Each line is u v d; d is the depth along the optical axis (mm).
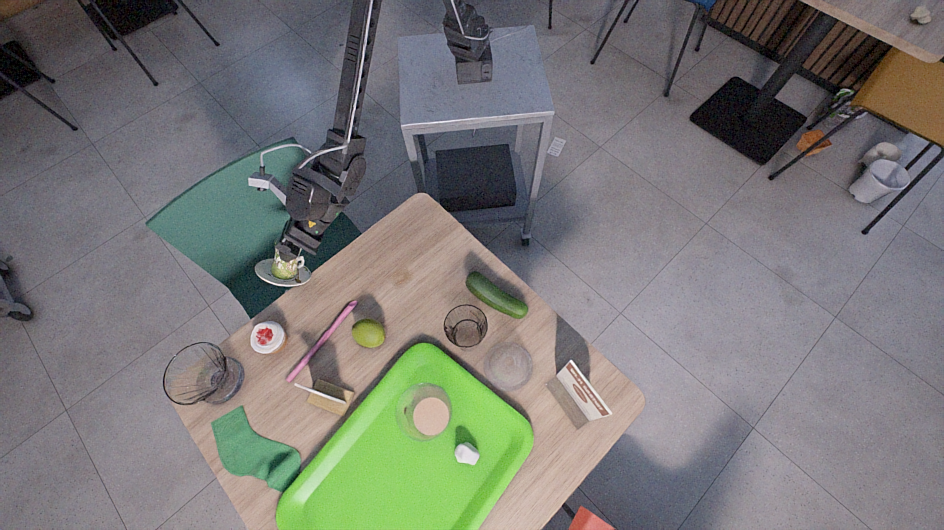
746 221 1799
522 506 732
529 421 789
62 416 1525
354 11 671
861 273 1690
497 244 1778
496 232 1802
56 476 1443
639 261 1732
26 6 2482
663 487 1391
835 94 2079
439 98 1109
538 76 1134
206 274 1748
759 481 1393
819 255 1726
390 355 846
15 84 1866
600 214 1828
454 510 728
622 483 1399
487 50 1085
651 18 2343
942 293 1648
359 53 665
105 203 1905
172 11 2417
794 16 1987
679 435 1456
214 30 2377
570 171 1925
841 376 1526
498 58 1166
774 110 2029
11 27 2424
